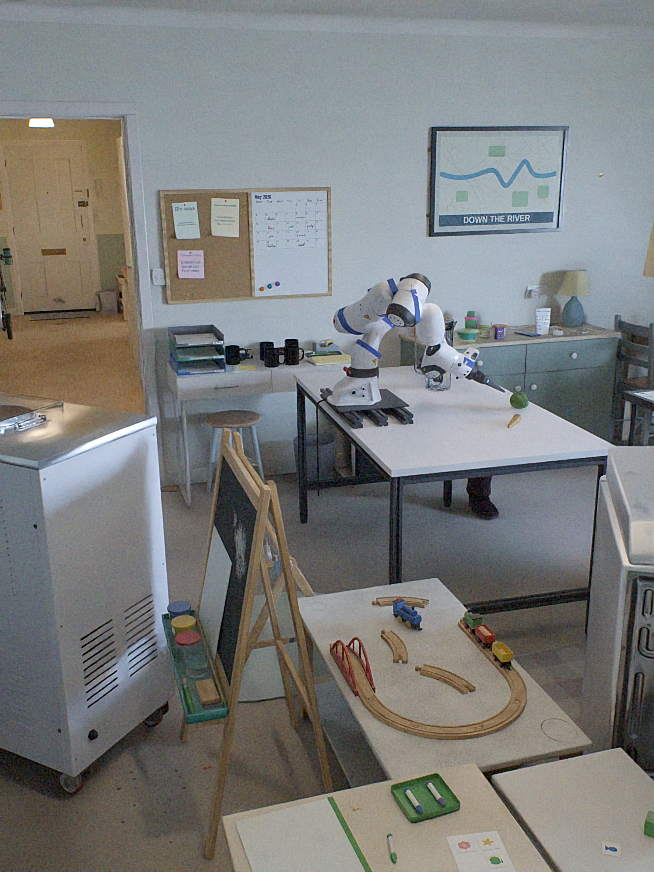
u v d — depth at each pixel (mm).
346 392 3544
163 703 2808
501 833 1738
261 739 2803
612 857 1716
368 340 3523
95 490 2394
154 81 4444
